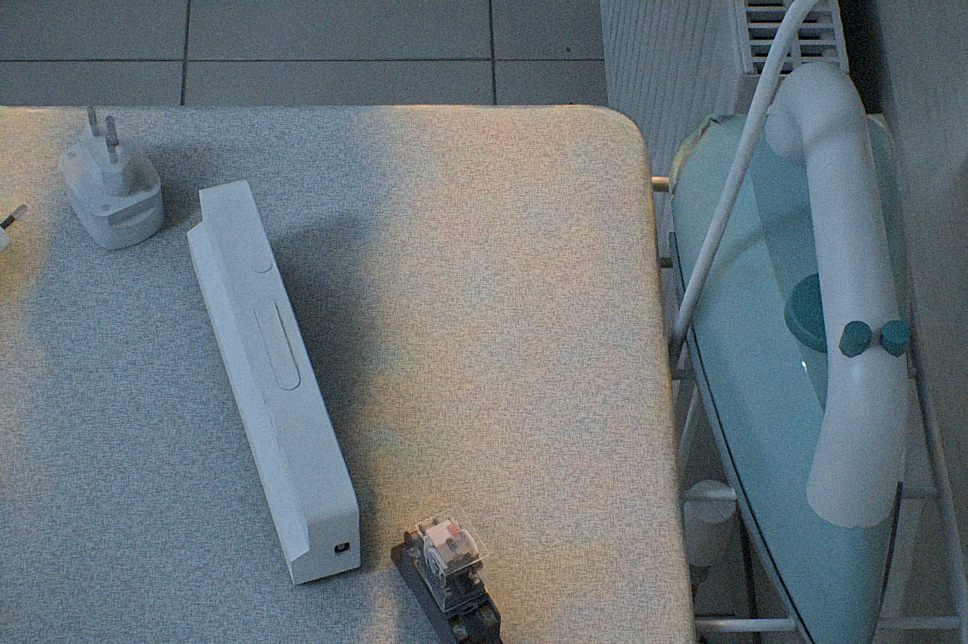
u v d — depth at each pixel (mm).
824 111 901
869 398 837
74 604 894
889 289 857
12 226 1005
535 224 1017
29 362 962
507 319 985
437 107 1059
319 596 900
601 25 2265
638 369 972
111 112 1048
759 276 939
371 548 914
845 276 857
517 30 2257
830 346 852
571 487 935
